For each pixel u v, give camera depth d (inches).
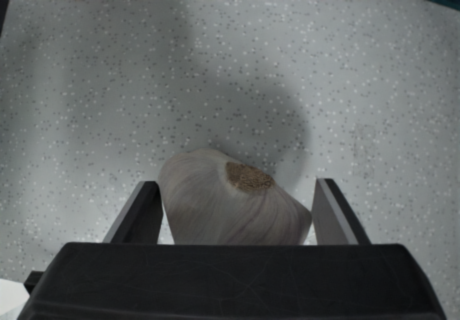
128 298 2.71
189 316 2.46
